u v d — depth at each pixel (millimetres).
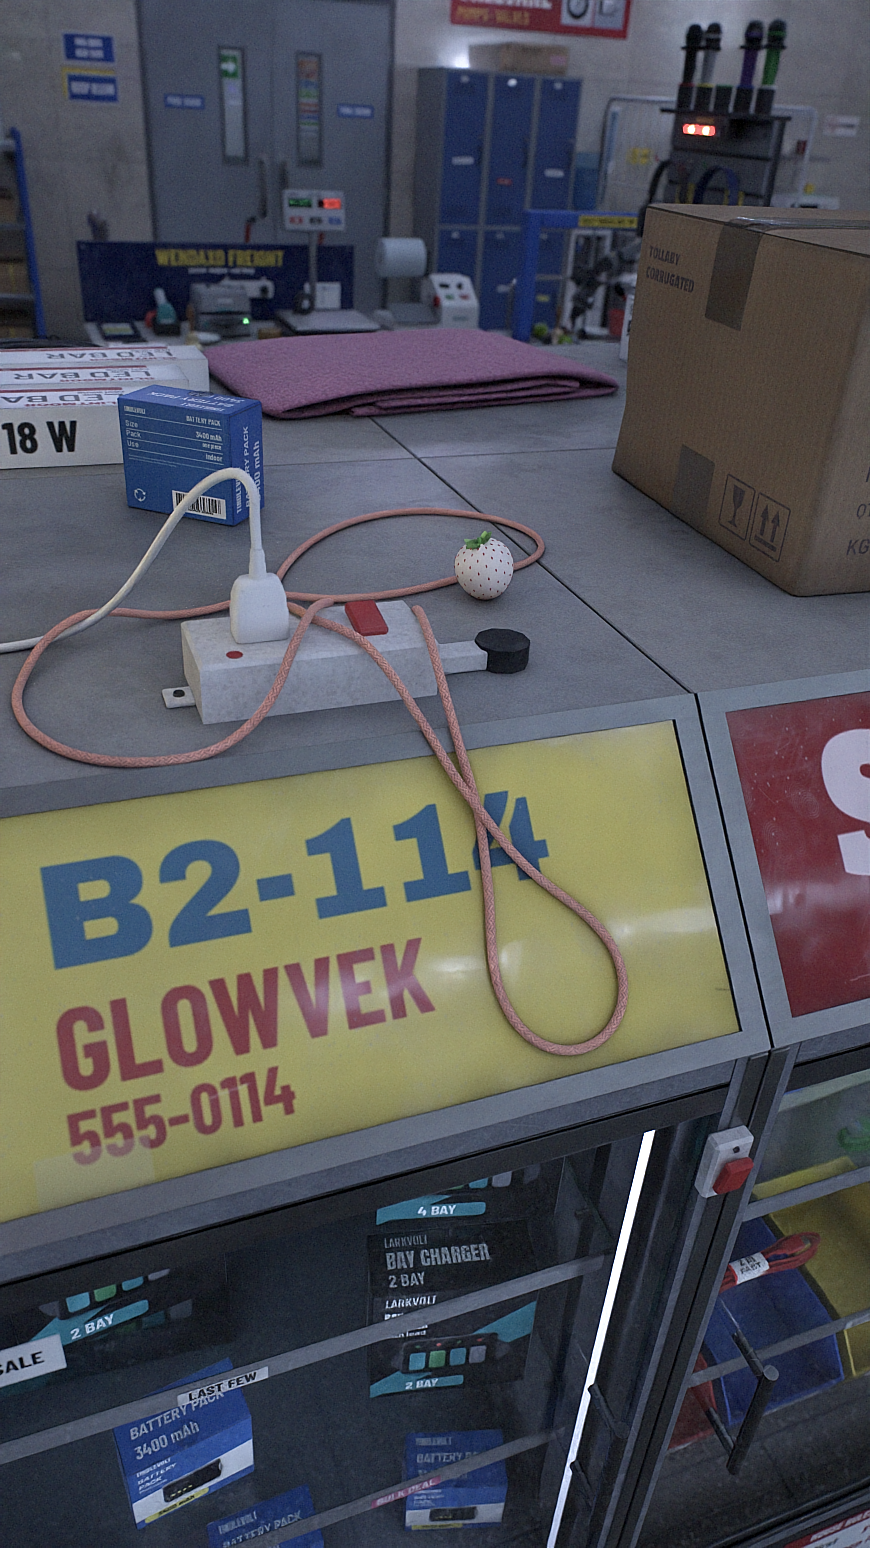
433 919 502
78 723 505
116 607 618
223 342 4176
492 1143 504
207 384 986
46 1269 443
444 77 6605
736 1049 536
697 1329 679
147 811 471
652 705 554
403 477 855
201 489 505
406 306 4541
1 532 707
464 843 513
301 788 494
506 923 513
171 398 726
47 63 6268
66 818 461
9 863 451
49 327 6974
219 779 481
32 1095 440
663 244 781
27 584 638
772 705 578
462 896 508
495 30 6987
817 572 678
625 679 575
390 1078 484
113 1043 452
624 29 7247
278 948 479
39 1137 438
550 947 517
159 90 6527
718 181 2687
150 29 6357
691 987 536
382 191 7252
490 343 1168
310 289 4410
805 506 661
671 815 548
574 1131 522
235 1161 459
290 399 977
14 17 6108
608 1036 514
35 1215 431
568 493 843
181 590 643
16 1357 472
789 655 612
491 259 7270
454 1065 494
